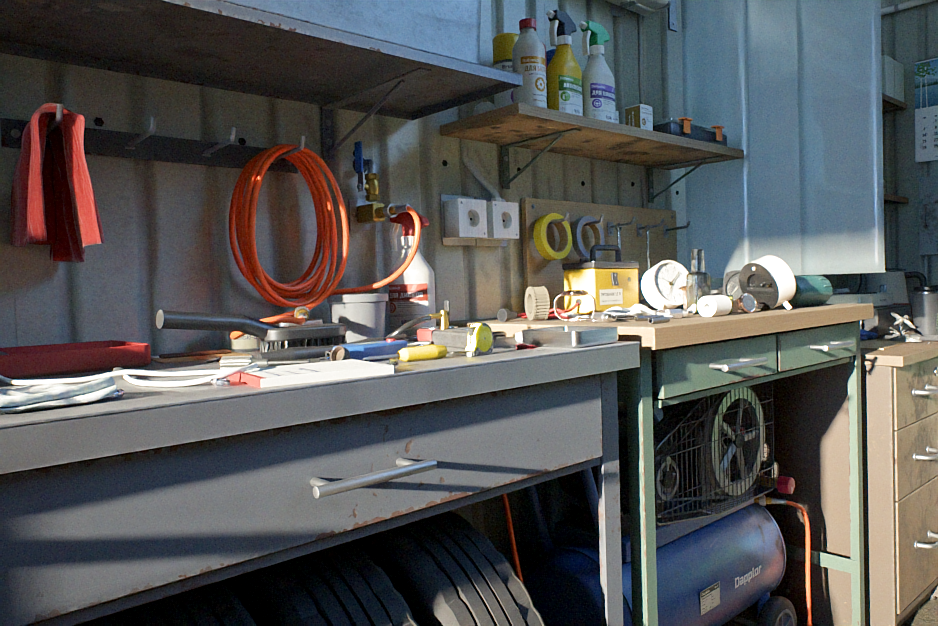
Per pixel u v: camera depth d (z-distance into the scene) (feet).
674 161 6.458
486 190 5.380
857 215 9.907
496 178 5.450
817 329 5.208
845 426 6.122
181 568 2.154
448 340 3.638
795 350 4.965
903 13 9.377
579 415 3.403
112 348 3.047
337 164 4.527
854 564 5.919
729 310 4.552
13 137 3.325
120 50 3.470
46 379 2.776
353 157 4.595
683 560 5.062
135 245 3.718
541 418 3.224
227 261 4.043
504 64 5.095
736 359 4.412
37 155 3.089
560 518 5.944
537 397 3.206
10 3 2.882
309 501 2.442
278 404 2.290
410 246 4.580
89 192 3.172
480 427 2.974
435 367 2.749
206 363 3.214
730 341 4.362
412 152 4.913
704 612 5.024
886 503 5.911
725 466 5.363
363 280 4.647
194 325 3.005
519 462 3.129
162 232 3.800
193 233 3.910
